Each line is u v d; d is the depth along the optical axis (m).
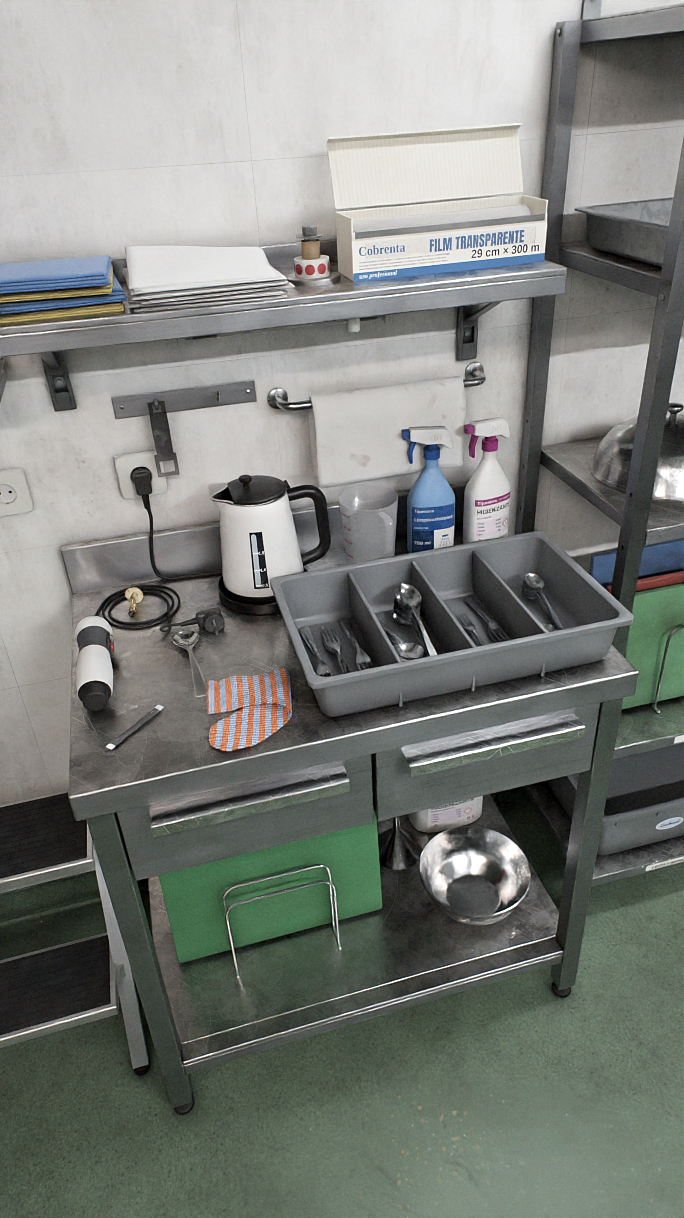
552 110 1.402
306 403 1.498
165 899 1.637
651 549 1.798
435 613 1.403
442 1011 1.799
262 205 1.372
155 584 1.632
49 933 2.014
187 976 1.710
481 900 1.831
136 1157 1.587
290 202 1.381
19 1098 1.691
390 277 1.293
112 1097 1.682
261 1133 1.610
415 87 1.344
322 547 1.567
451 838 1.892
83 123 1.251
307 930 1.788
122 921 1.317
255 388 1.525
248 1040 1.590
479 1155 1.562
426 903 1.832
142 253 1.272
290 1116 1.634
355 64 1.306
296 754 1.217
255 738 1.221
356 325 1.320
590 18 1.310
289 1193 1.524
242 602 1.530
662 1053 1.706
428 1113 1.627
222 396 1.513
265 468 1.612
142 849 1.248
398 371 1.583
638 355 1.706
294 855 1.677
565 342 1.646
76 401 1.453
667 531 1.418
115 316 1.158
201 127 1.293
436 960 1.714
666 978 1.843
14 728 1.767
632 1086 1.654
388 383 1.590
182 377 1.480
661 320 1.216
